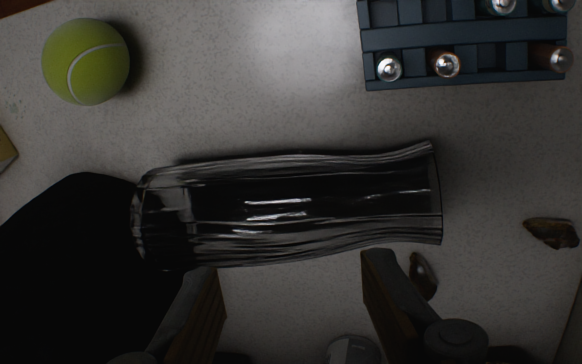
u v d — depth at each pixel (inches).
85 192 11.37
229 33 10.06
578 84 8.35
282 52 9.95
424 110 9.67
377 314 4.90
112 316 9.23
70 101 9.66
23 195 14.85
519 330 11.66
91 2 10.57
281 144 11.02
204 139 11.56
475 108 9.31
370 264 5.28
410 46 8.20
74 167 13.38
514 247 10.54
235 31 10.00
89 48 8.90
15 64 12.21
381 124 10.10
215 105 11.02
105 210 10.83
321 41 9.59
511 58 7.72
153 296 10.65
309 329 13.73
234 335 14.86
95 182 12.17
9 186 14.90
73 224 9.97
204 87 10.87
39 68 12.01
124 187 12.42
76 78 8.99
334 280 12.53
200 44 10.37
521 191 9.83
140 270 10.42
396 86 8.63
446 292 11.72
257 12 9.66
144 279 10.44
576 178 9.27
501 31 7.55
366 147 10.46
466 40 7.83
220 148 11.55
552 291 10.79
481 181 10.02
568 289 10.62
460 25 7.73
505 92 8.95
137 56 10.96
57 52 8.70
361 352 12.56
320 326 13.54
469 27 7.70
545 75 7.65
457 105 9.40
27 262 8.59
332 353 12.90
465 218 10.57
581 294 10.43
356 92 9.92
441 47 8.79
